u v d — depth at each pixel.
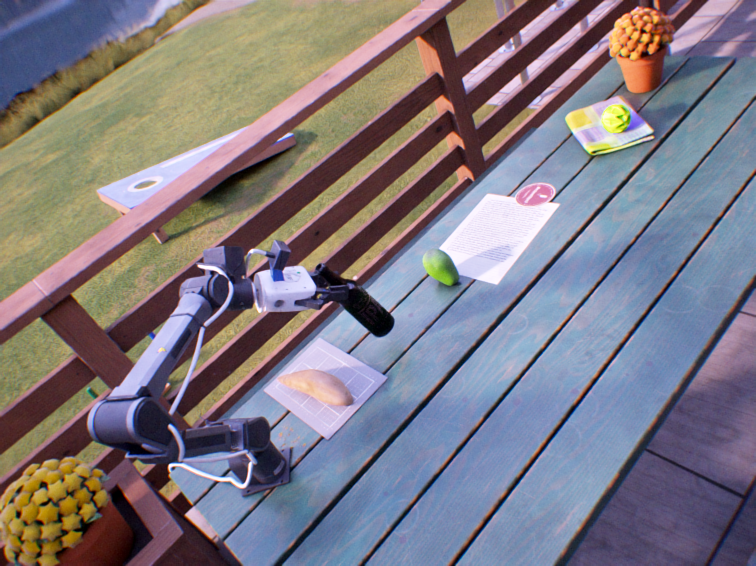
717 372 1.825
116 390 0.862
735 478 1.586
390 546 0.975
